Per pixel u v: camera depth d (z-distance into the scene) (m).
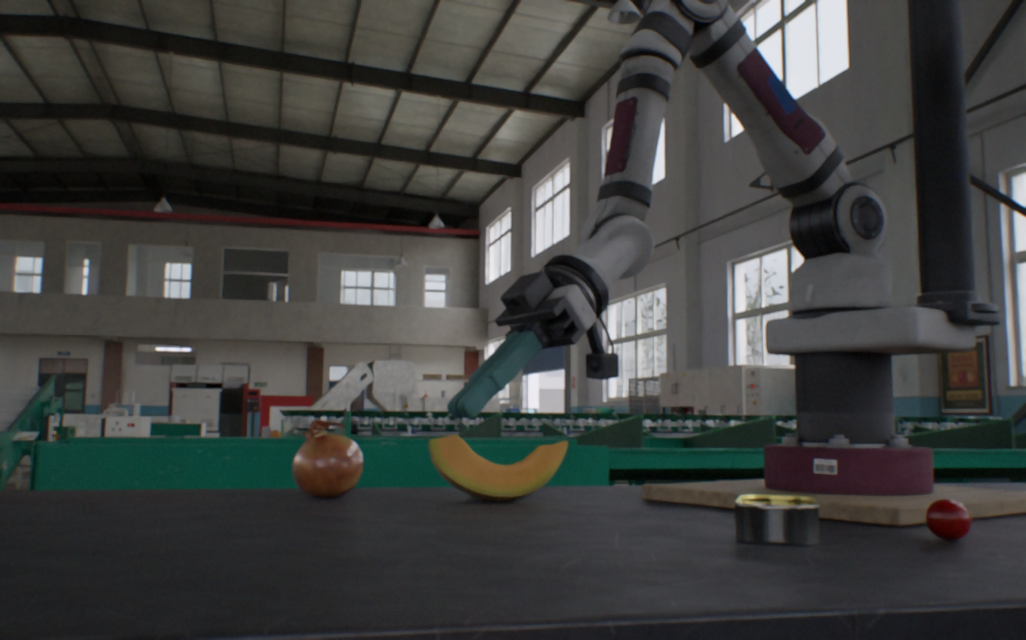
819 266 1.030
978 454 3.651
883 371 0.993
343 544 0.666
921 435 4.222
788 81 14.167
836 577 0.548
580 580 0.529
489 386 0.785
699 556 0.626
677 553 0.639
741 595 0.489
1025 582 0.538
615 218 0.899
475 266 34.340
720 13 0.975
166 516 0.835
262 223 32.699
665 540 0.706
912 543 0.704
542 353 25.555
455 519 0.835
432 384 33.480
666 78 0.939
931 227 0.979
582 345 22.238
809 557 0.627
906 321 0.914
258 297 34.435
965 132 0.988
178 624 0.408
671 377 14.752
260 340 30.848
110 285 31.290
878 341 0.937
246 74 23.299
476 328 32.508
